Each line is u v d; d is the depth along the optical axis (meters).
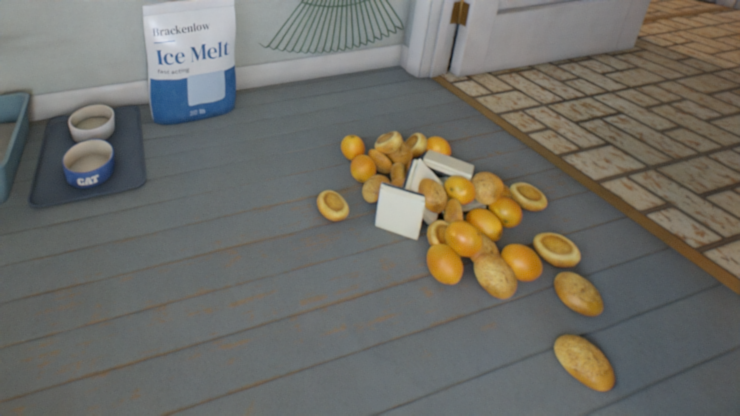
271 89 1.501
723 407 0.635
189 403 0.647
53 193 1.047
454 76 1.574
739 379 0.669
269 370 0.687
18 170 1.129
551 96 1.440
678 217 0.963
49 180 1.089
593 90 1.473
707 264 0.850
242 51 1.466
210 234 0.933
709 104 1.385
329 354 0.708
